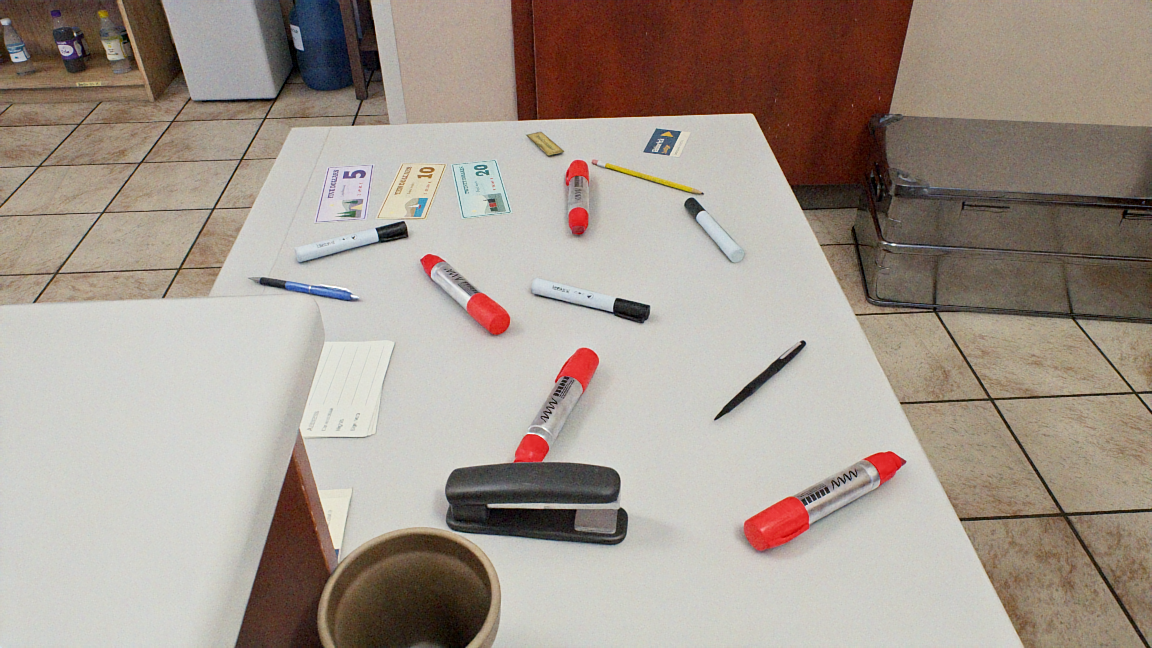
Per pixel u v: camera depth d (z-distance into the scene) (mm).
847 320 933
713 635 633
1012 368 2039
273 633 594
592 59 2268
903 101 2443
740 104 2352
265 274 1012
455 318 941
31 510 329
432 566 596
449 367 876
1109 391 1972
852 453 776
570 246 1055
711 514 722
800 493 707
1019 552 1620
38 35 3441
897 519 716
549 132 1311
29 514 327
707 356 886
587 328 925
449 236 1076
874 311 2221
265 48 3199
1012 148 2169
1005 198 2006
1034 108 2478
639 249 1048
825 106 2361
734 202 1137
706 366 874
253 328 418
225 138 3065
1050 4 2298
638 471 761
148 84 3280
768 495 738
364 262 1031
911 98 2439
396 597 601
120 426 365
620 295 973
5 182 2817
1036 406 1935
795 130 2402
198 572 306
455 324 933
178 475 342
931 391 1977
